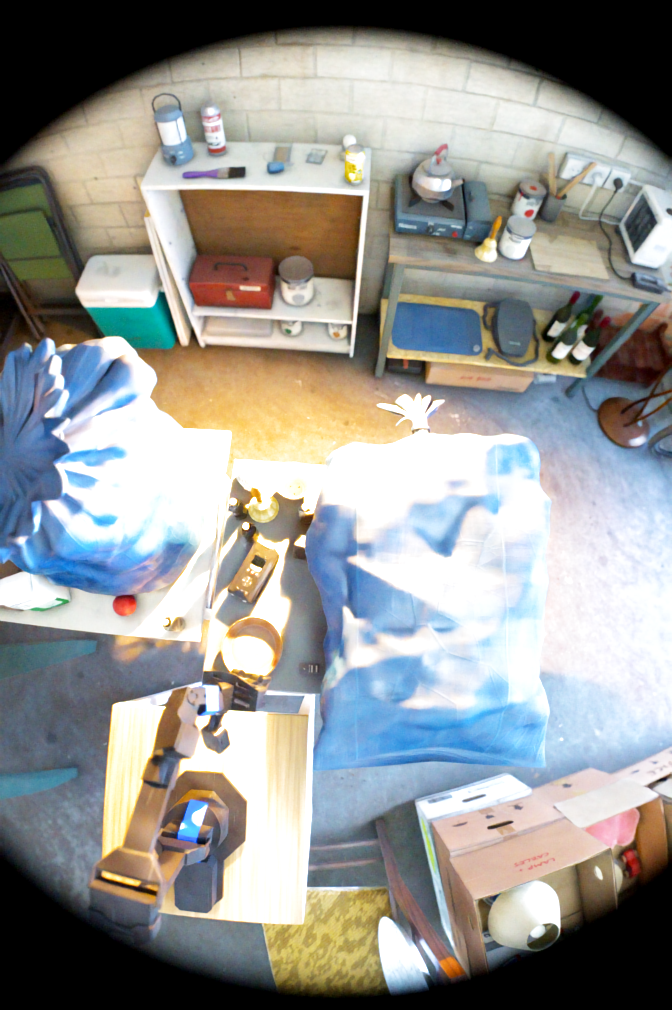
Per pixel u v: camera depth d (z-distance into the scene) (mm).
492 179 1488
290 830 874
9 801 1478
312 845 1499
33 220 1573
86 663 1672
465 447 930
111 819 861
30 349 664
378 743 842
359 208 1653
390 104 1260
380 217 1701
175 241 1645
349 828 1522
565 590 1833
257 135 1389
